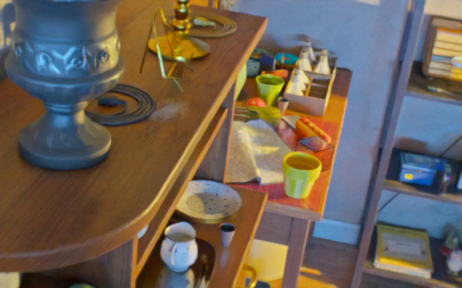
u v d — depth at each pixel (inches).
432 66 104.09
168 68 53.54
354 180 123.38
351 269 121.81
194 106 48.40
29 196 37.14
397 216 124.54
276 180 81.70
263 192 74.34
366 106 117.25
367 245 112.60
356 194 124.44
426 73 104.95
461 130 115.49
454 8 107.61
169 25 61.08
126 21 61.43
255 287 98.40
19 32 36.90
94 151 40.12
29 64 36.89
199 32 60.48
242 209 71.20
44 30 35.98
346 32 112.76
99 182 39.01
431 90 101.88
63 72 36.73
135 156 41.83
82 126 40.40
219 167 72.66
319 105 97.38
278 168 84.11
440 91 101.33
